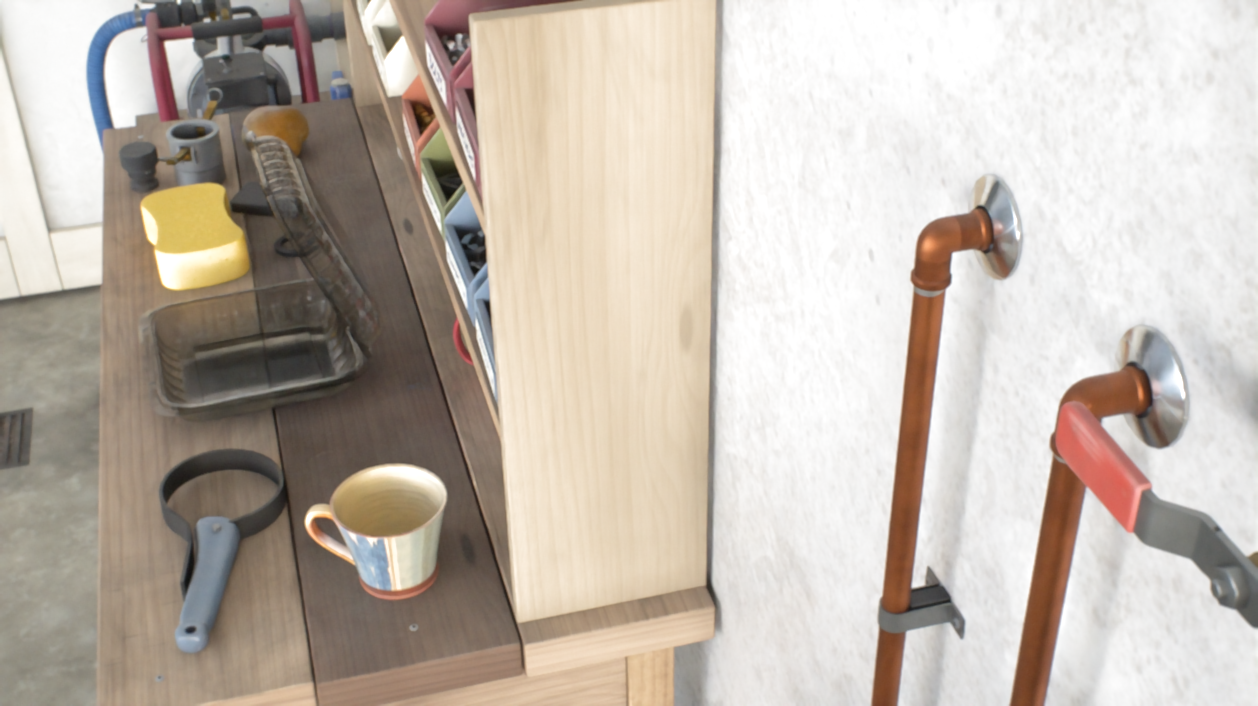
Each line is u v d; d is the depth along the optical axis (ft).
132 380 5.554
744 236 3.754
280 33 10.474
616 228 3.856
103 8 10.555
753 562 4.147
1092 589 2.344
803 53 3.164
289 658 4.388
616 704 4.803
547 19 3.509
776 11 3.279
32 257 11.304
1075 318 2.261
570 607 4.507
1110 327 2.169
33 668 8.335
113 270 6.201
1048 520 2.164
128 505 4.967
